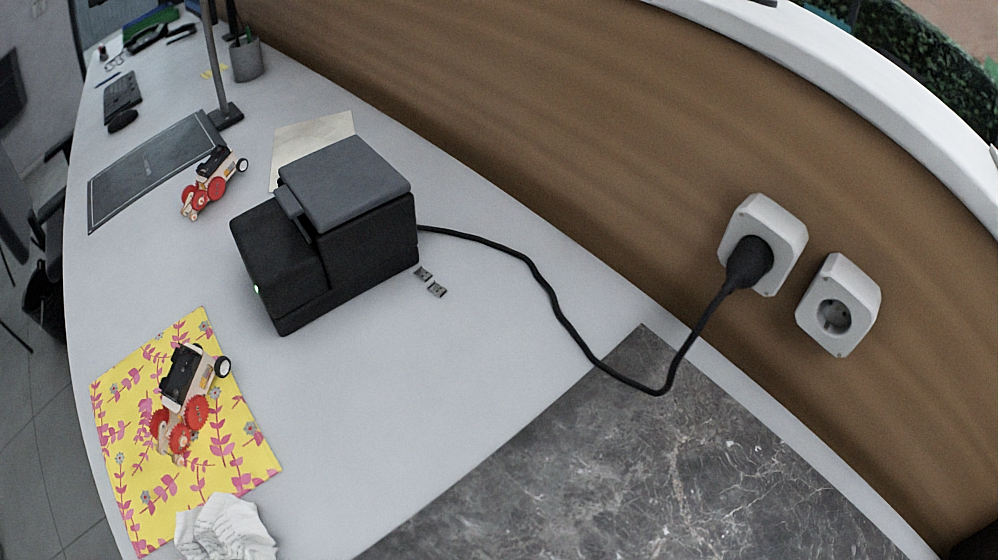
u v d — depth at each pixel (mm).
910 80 357
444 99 722
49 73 1851
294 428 442
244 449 417
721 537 385
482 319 541
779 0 443
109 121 892
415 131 836
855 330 353
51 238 956
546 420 465
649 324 547
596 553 380
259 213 513
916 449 361
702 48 377
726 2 338
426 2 618
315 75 943
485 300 557
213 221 629
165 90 980
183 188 683
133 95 961
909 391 353
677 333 540
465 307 550
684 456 442
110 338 482
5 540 659
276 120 814
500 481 423
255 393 462
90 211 649
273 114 830
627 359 513
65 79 2035
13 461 890
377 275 549
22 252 769
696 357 520
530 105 595
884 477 413
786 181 387
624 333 537
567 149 591
